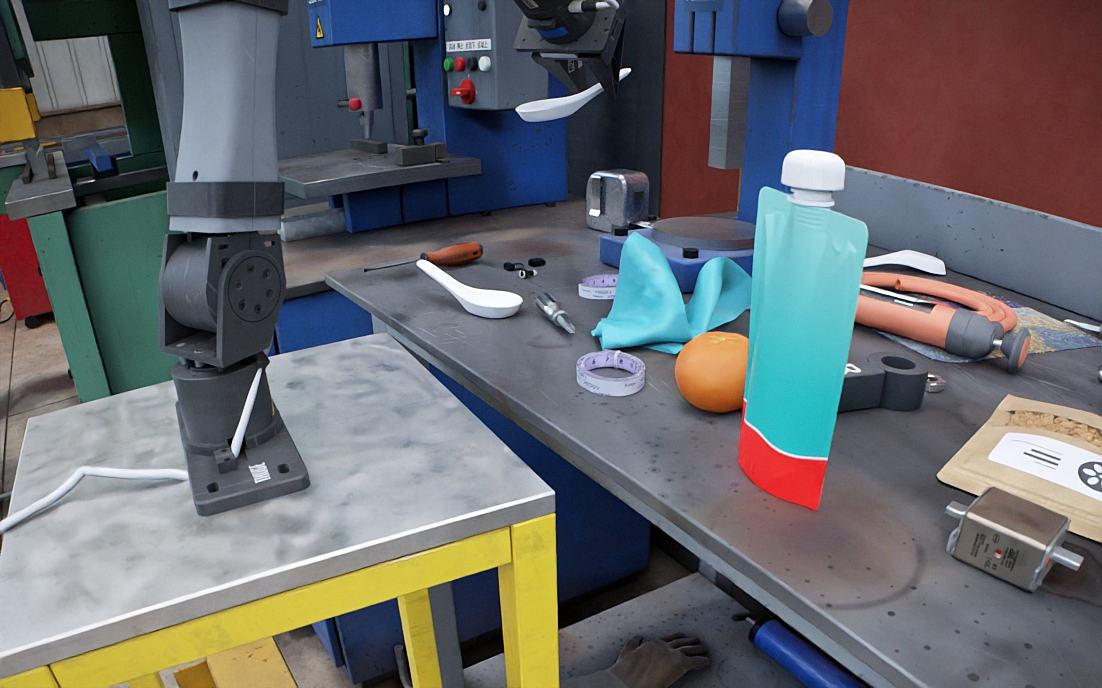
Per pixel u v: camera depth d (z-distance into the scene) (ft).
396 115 5.626
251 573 1.394
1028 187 2.941
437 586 3.738
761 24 2.342
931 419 1.868
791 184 1.261
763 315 1.491
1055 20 2.580
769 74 2.655
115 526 1.532
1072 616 1.248
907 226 3.184
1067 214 2.845
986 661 1.164
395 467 1.704
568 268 2.938
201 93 1.411
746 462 1.618
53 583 1.373
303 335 3.645
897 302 2.264
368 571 1.506
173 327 1.666
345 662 4.957
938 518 1.498
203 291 1.504
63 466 1.761
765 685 4.214
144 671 1.375
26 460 1.798
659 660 4.206
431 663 3.130
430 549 1.554
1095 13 2.462
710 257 2.649
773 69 2.631
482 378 2.060
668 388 1.991
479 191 4.599
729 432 1.789
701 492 1.573
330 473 1.688
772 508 1.524
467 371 2.123
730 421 1.836
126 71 8.139
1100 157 2.646
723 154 2.697
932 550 1.409
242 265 1.525
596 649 4.462
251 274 1.553
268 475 1.620
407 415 1.918
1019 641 1.200
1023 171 2.931
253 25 1.340
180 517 1.555
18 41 4.333
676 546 6.147
